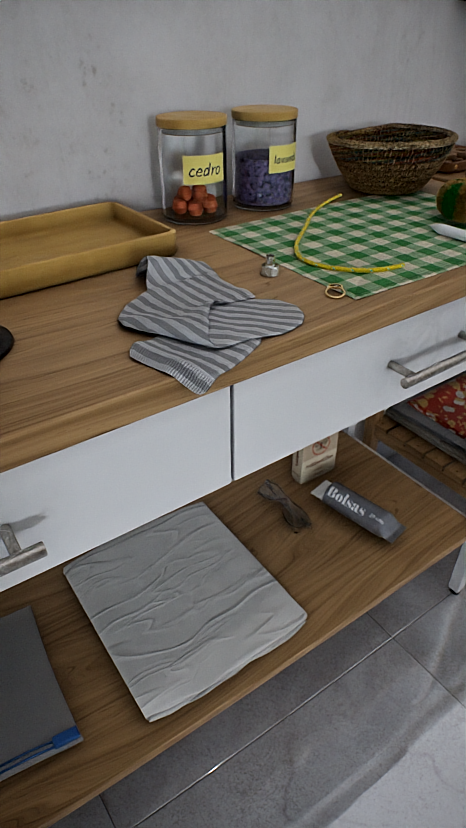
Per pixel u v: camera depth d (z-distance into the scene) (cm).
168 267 57.7
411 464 156.4
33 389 42.1
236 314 51.3
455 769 92.0
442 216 77.0
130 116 74.8
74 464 44.7
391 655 109.4
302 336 49.4
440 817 86.2
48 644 88.3
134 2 68.2
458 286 59.9
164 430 48.5
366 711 100.5
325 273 60.2
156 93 75.3
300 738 96.8
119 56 70.3
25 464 42.0
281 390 55.0
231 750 95.3
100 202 78.2
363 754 94.4
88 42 67.5
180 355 45.0
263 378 52.6
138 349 45.2
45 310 53.6
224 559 99.5
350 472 121.3
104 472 46.9
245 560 99.3
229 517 110.8
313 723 98.9
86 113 71.4
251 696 103.1
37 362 45.4
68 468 44.5
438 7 95.3
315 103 90.5
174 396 44.1
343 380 60.0
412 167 80.4
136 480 49.5
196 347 46.6
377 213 78.6
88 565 98.6
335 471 121.7
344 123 95.8
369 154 79.8
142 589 94.3
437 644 111.2
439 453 126.7
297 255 63.8
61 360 45.6
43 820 68.1
